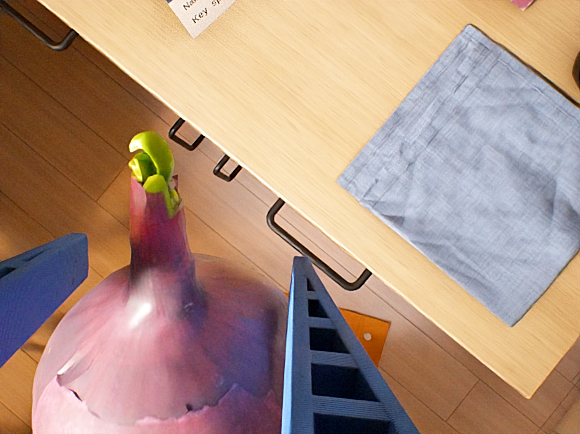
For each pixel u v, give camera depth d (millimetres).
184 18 396
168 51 419
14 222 1227
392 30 415
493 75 406
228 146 414
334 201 410
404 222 401
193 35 415
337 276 503
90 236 1221
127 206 1221
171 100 417
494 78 406
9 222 1227
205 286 102
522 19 413
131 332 92
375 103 413
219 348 95
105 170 1226
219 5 410
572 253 394
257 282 116
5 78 1242
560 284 403
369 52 415
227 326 98
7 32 1247
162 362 91
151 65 419
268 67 416
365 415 60
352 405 61
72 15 422
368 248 408
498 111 405
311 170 412
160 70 418
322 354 73
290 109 414
